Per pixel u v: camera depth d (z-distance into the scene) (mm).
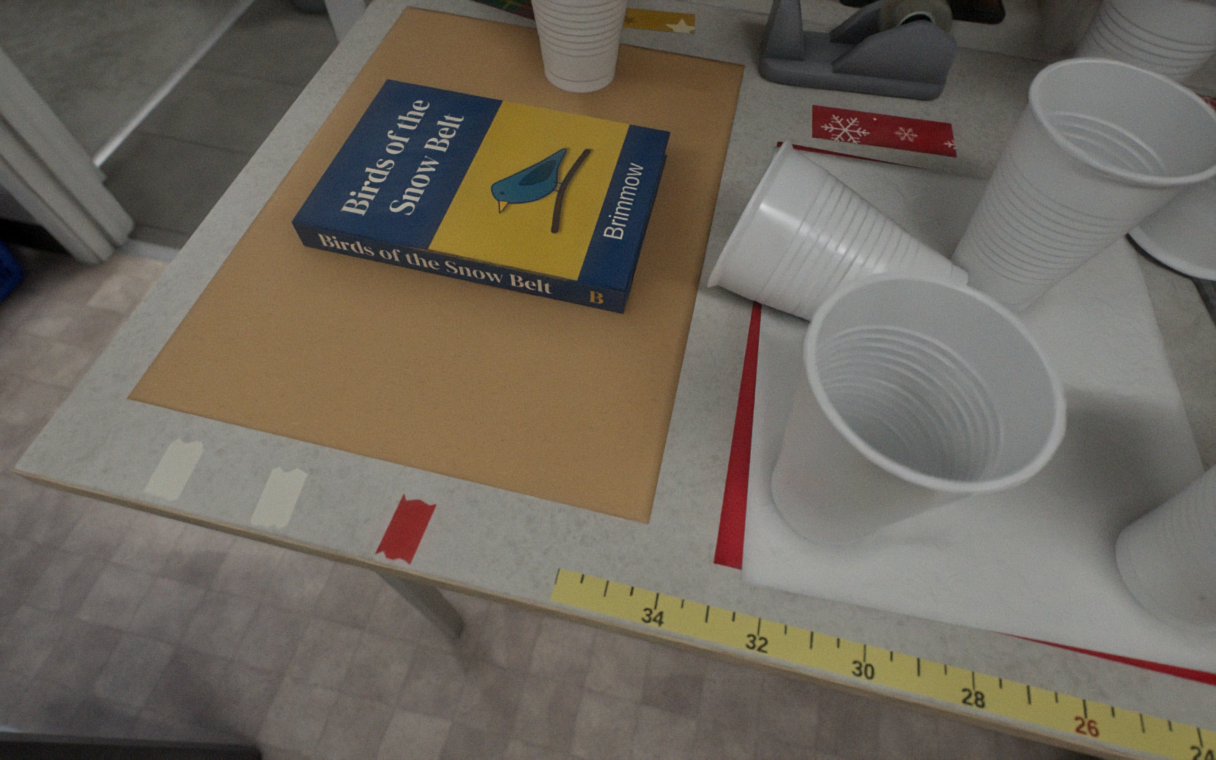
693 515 336
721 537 330
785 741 1082
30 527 1216
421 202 411
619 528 331
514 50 533
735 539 330
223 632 1135
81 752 664
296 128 475
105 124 1784
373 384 368
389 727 1070
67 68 1900
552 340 388
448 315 395
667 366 382
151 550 1202
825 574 322
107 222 1512
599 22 456
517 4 566
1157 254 432
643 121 493
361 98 495
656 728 1084
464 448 350
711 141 485
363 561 318
